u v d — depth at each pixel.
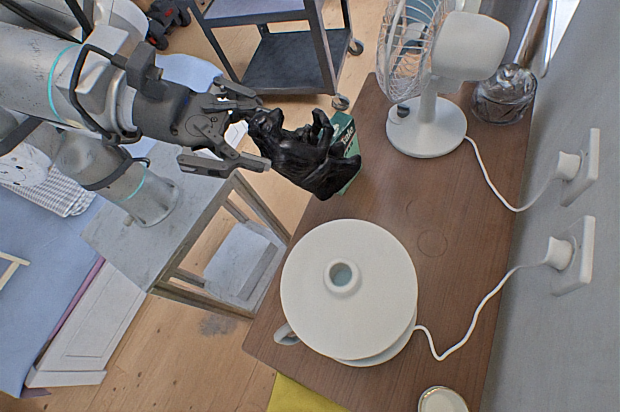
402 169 0.696
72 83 0.293
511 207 0.569
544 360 0.357
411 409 0.485
